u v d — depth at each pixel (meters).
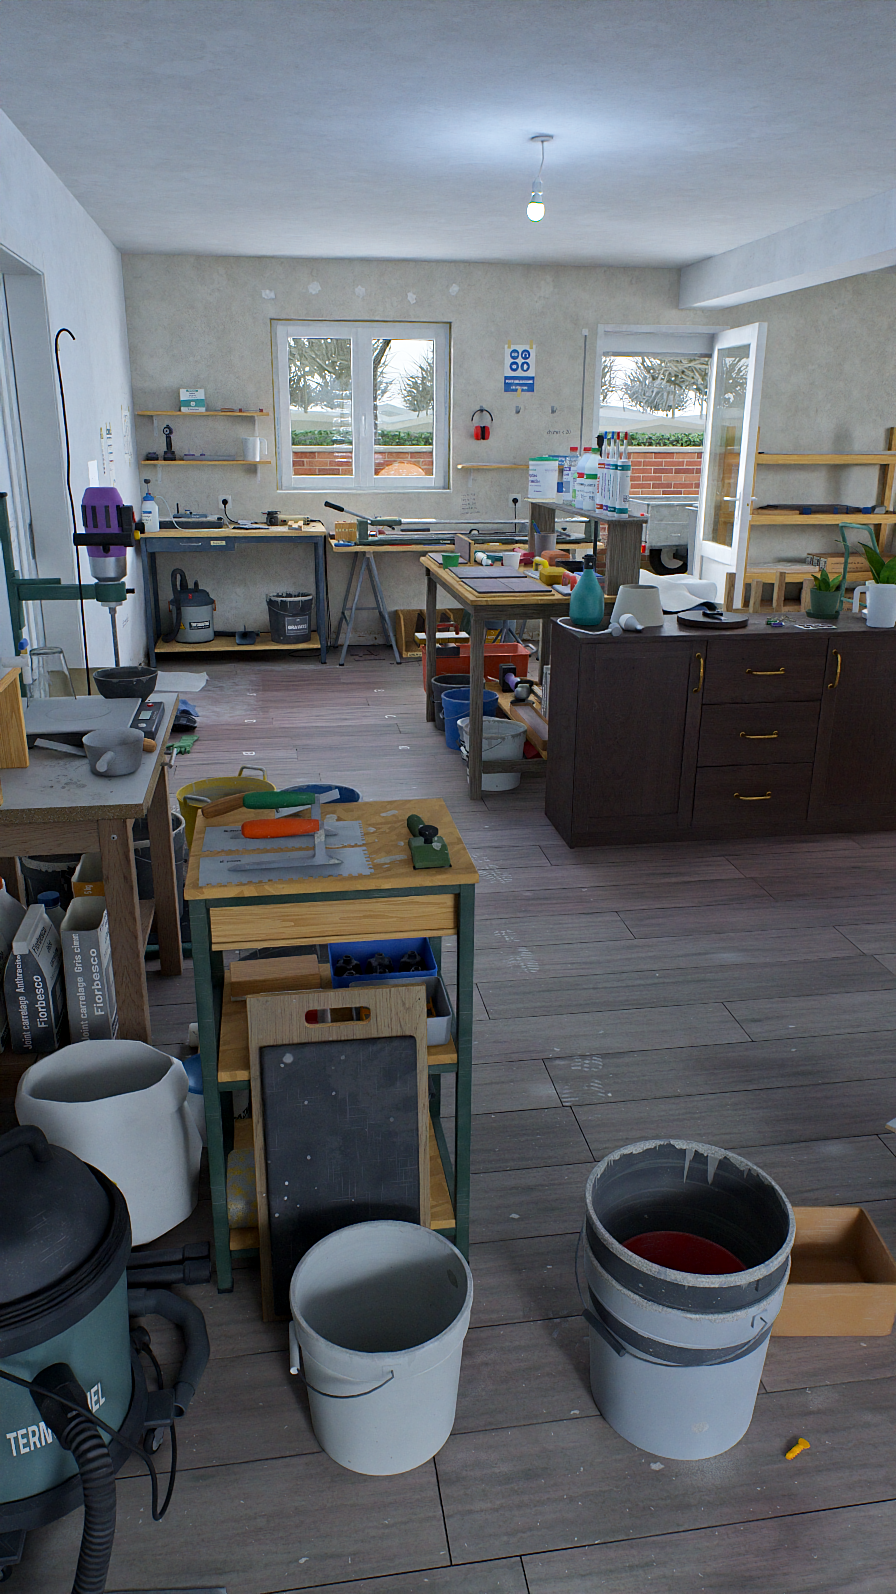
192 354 6.954
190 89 3.432
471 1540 1.522
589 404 7.431
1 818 2.038
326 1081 1.802
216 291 6.858
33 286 4.213
